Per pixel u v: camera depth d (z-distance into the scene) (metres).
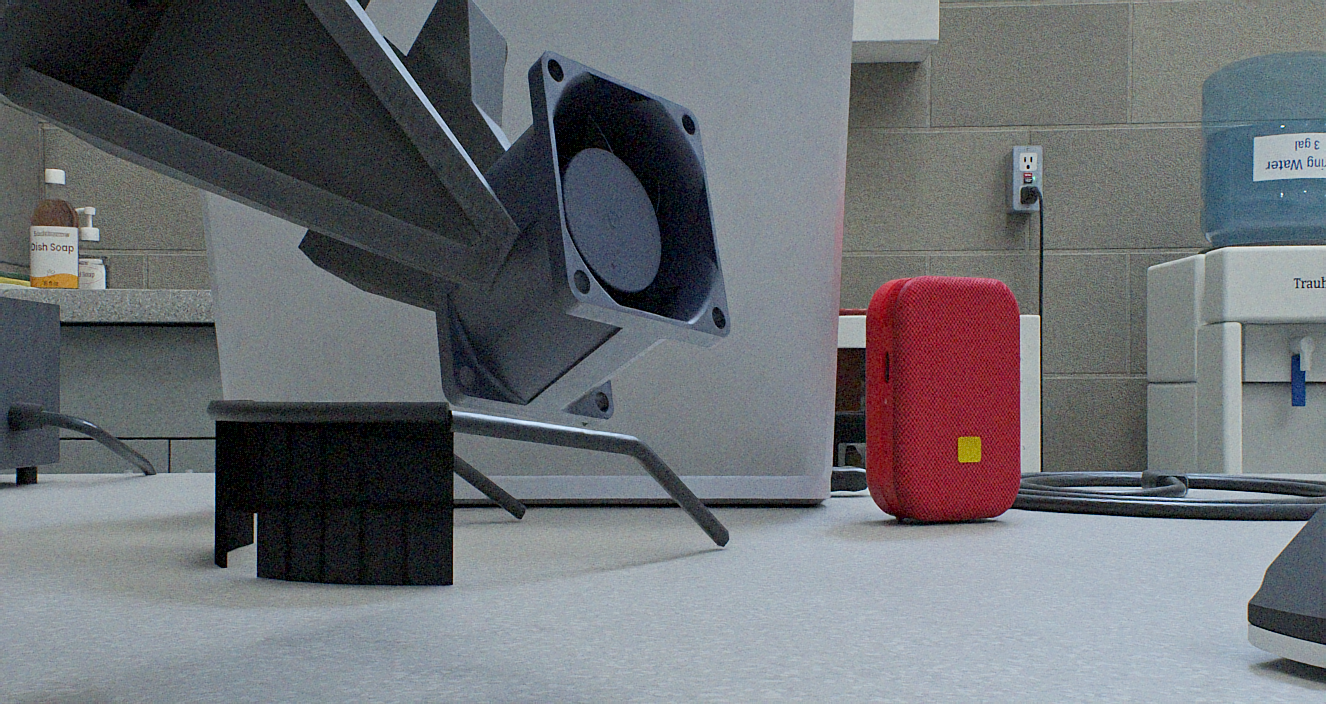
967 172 2.591
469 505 0.648
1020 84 2.592
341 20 0.210
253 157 0.220
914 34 2.442
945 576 0.400
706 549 0.466
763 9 0.562
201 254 2.601
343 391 0.617
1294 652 0.267
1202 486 0.767
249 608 0.345
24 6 0.203
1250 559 0.449
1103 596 0.365
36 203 2.497
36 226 2.379
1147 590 0.377
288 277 0.600
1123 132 2.590
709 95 0.573
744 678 0.257
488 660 0.275
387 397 0.618
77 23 0.212
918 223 2.591
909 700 0.240
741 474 0.629
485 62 0.292
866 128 2.593
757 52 0.567
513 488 0.630
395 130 0.216
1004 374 0.565
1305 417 2.239
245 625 0.320
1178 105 2.589
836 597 0.358
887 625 0.316
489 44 0.296
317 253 0.290
